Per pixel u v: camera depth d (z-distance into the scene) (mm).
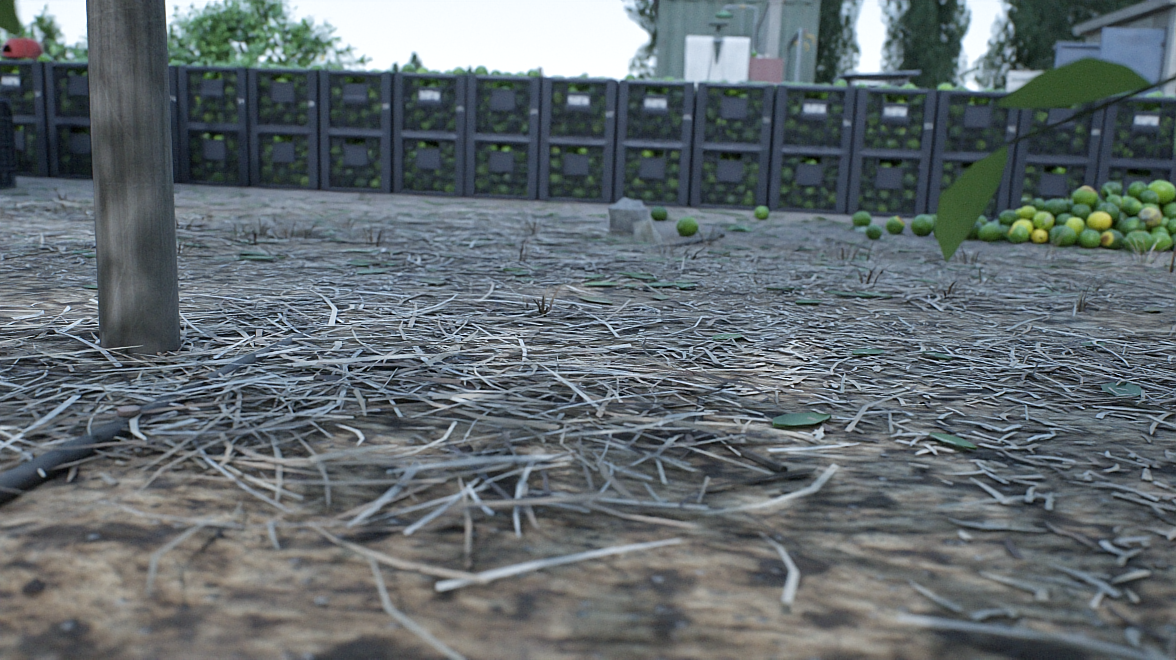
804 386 928
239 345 1001
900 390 916
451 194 4666
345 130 4659
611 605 453
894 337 1210
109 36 865
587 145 4538
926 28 16403
